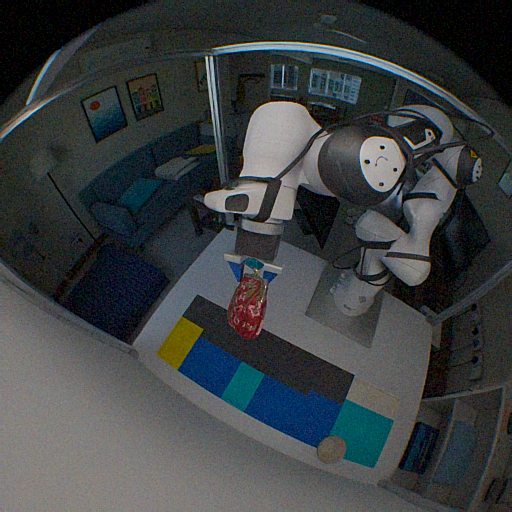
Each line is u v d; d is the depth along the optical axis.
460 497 0.280
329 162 0.160
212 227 1.810
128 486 0.104
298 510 0.194
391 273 1.765
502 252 0.607
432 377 0.900
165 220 1.915
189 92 1.554
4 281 0.165
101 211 1.425
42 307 0.280
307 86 3.626
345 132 0.134
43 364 0.155
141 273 1.552
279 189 0.216
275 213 0.242
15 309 0.167
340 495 0.304
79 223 1.578
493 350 0.599
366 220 0.445
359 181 0.156
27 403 0.083
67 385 0.172
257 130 0.182
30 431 0.064
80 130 0.869
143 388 0.417
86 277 1.568
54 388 0.141
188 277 0.826
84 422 0.141
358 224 0.470
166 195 1.725
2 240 0.704
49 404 0.113
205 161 1.946
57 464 0.065
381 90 2.513
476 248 0.735
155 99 1.289
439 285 1.179
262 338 0.715
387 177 0.147
